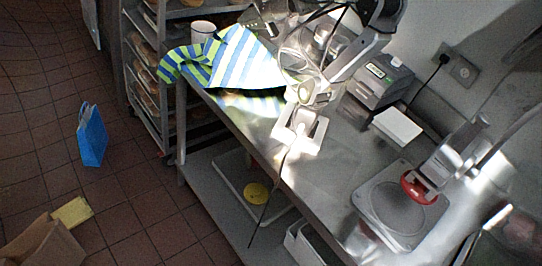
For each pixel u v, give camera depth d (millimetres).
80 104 1869
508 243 766
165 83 1237
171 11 1054
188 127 1609
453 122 1000
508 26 769
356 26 1185
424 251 687
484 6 792
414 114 1080
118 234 1395
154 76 1320
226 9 1194
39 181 1434
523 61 772
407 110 1086
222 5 1180
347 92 1067
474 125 515
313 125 840
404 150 924
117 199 1515
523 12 745
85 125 1539
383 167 849
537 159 828
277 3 751
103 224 1405
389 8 527
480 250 633
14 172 1430
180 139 1351
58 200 1403
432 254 686
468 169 588
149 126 1662
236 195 1426
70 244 1124
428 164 602
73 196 1448
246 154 1563
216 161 1531
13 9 2388
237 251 1278
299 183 735
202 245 1473
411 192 647
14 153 1501
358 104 1033
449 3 867
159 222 1493
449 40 924
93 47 2298
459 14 856
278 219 1421
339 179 777
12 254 954
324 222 677
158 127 1546
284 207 1448
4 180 1393
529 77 775
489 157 556
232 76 871
